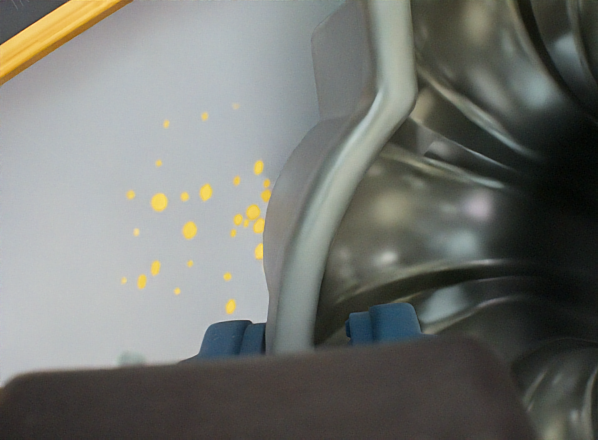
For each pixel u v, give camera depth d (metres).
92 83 0.164
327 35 0.125
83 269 0.170
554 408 0.219
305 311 0.083
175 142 0.173
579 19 0.197
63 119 0.163
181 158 0.174
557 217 0.172
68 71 0.162
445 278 0.192
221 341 0.095
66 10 0.142
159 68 0.169
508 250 0.184
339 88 0.121
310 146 0.125
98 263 0.171
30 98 0.160
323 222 0.082
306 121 0.183
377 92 0.083
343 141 0.082
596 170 0.167
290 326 0.083
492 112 0.188
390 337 0.090
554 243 0.173
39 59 0.156
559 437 0.220
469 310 0.191
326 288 0.172
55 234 0.166
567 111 0.186
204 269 0.180
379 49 0.082
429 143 0.188
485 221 0.188
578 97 0.192
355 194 0.183
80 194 0.167
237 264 0.183
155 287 0.177
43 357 0.169
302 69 0.181
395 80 0.083
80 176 0.167
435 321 0.192
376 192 0.185
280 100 0.180
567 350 0.195
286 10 0.177
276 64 0.179
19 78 0.158
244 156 0.179
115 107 0.167
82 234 0.169
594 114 0.188
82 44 0.162
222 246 0.181
